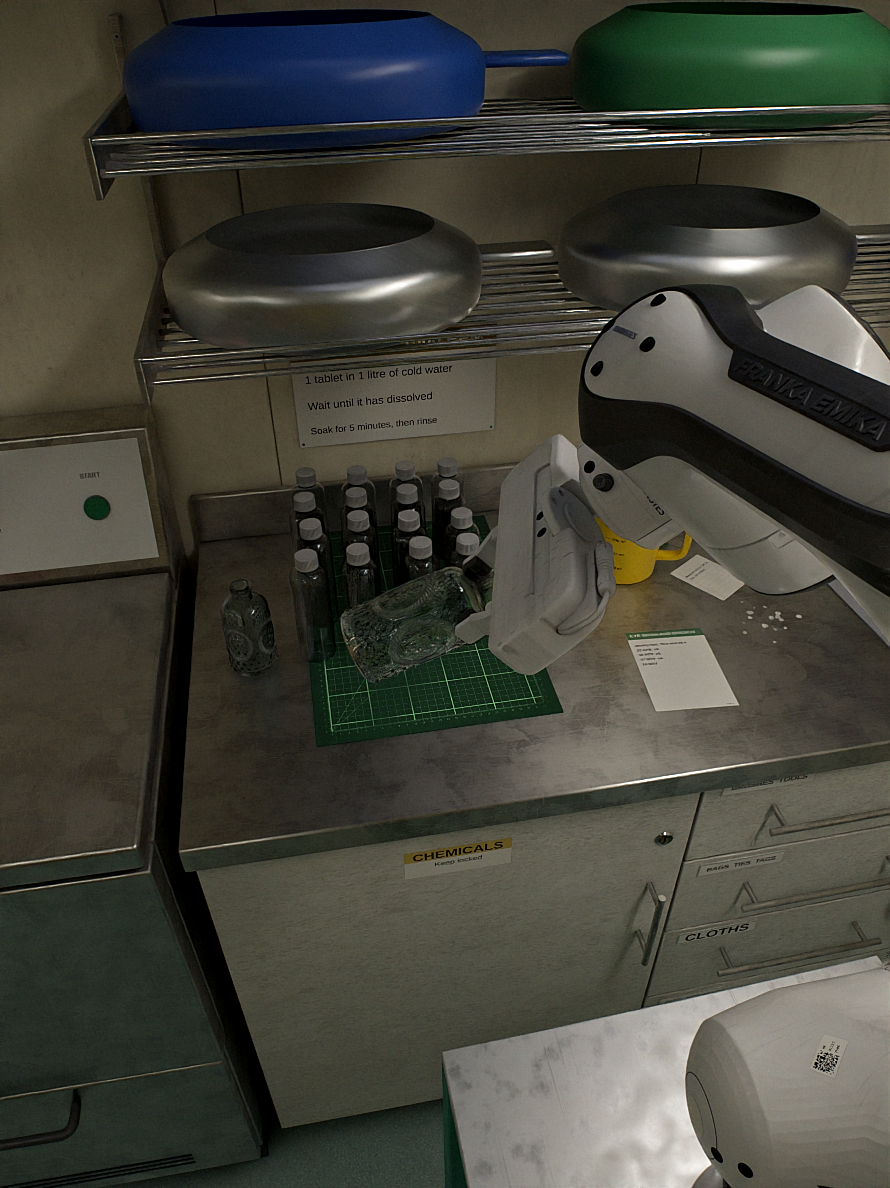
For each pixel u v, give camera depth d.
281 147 0.782
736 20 0.811
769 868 1.172
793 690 1.077
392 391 1.268
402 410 1.290
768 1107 0.423
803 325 0.468
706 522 0.432
